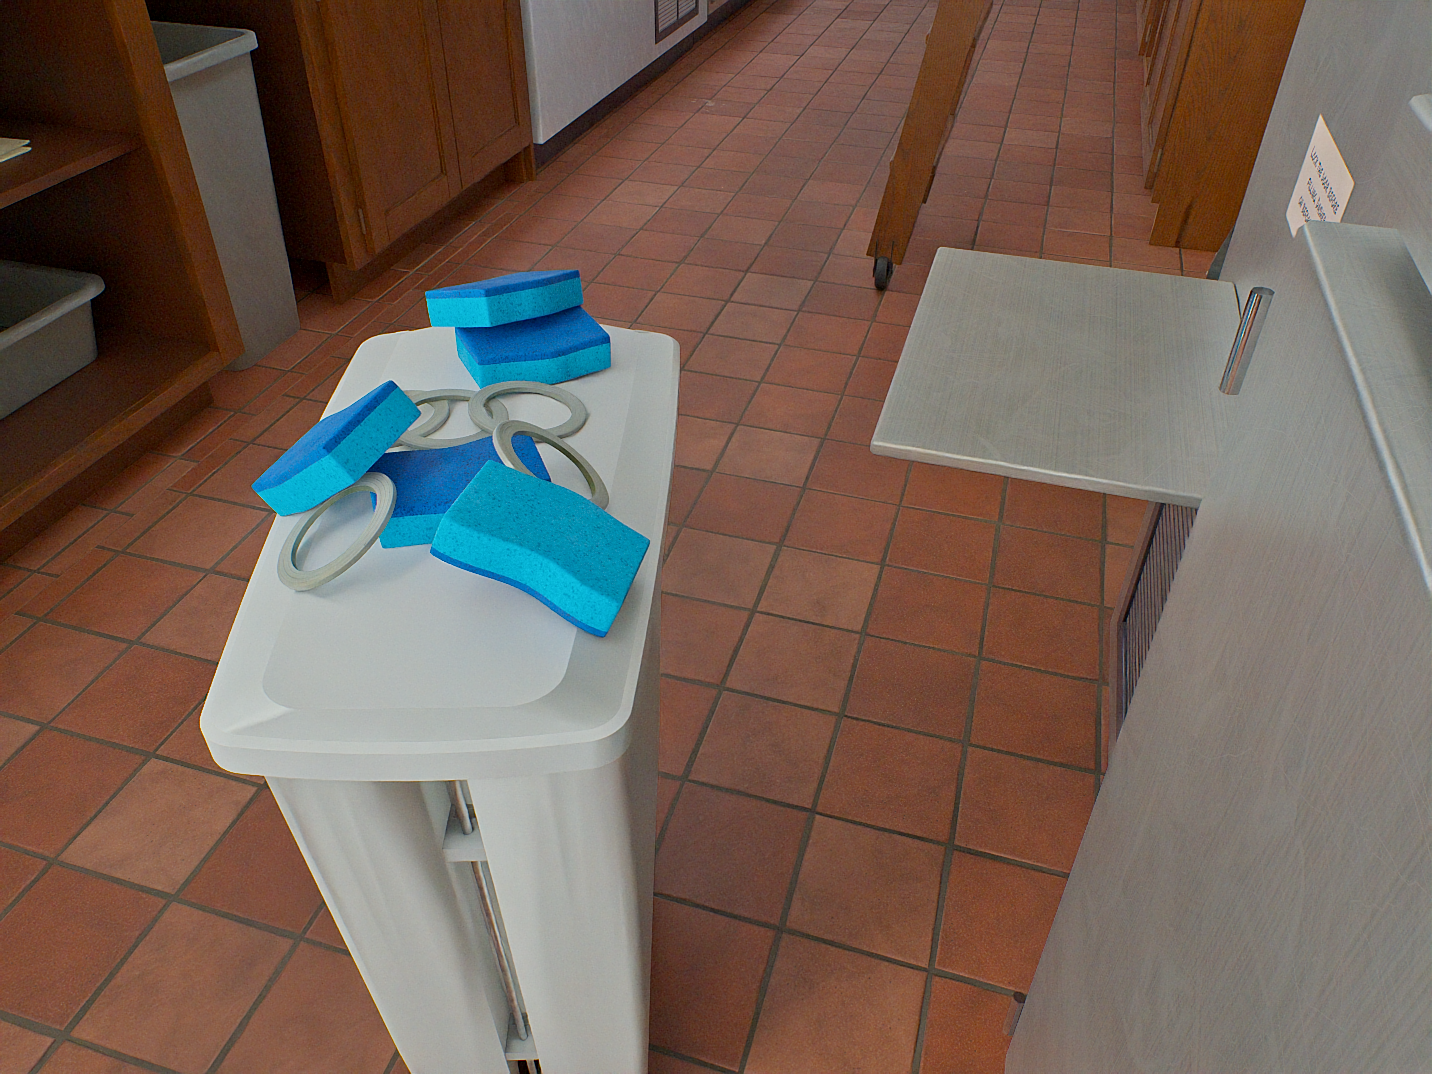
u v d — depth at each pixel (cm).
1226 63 230.5
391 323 222.5
